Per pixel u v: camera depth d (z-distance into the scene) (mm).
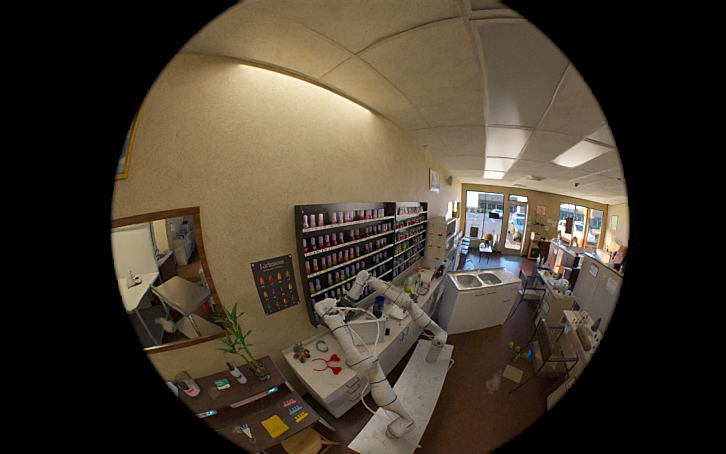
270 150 641
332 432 467
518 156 1518
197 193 381
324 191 955
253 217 631
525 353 853
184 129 245
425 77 663
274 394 446
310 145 821
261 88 479
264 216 678
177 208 304
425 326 864
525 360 787
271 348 672
